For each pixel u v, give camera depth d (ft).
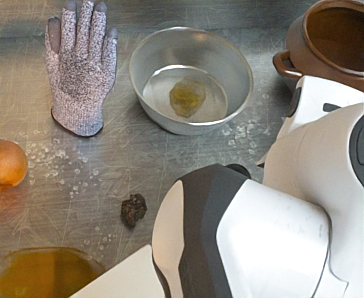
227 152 3.306
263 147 3.359
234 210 1.402
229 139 3.355
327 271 1.409
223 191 1.421
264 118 3.472
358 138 1.356
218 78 3.549
